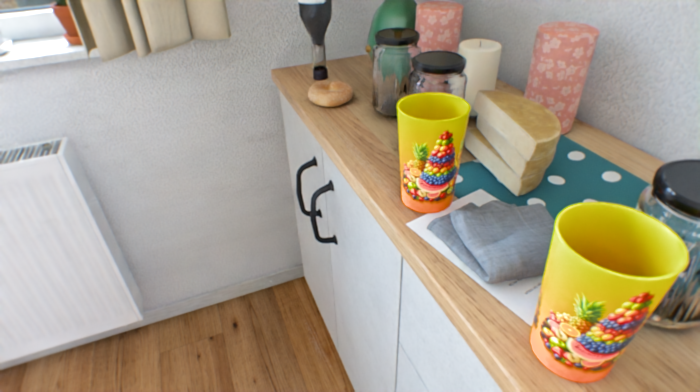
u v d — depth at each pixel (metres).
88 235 1.034
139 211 1.183
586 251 0.346
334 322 1.071
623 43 0.632
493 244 0.442
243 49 1.058
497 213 0.487
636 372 0.345
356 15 1.119
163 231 1.245
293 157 1.040
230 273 1.424
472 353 0.420
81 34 0.806
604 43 0.660
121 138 1.061
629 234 0.323
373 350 0.778
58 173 0.931
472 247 0.443
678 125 0.588
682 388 0.333
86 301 1.132
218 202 1.263
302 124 0.863
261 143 1.213
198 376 1.235
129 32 0.825
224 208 1.281
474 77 0.694
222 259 1.381
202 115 1.107
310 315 1.401
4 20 0.958
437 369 0.514
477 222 0.469
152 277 1.316
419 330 0.538
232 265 1.409
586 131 0.682
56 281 1.071
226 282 1.439
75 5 0.814
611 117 0.681
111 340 1.346
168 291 1.368
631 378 0.341
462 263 0.451
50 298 1.089
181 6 0.838
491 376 0.371
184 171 1.171
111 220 1.167
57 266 1.048
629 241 0.325
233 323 1.385
